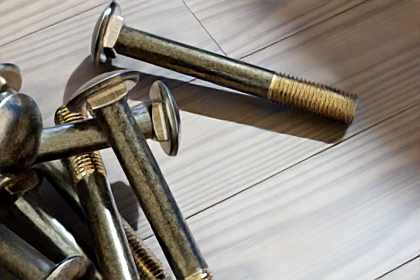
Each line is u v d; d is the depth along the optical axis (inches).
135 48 22.76
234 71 22.48
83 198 19.85
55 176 20.90
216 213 21.43
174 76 23.54
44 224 19.99
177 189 21.76
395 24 24.51
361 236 21.14
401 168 22.12
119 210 21.45
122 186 21.79
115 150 19.38
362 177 21.98
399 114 22.97
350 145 22.47
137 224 21.25
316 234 21.15
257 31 24.36
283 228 21.23
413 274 20.63
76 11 24.69
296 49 24.05
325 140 22.53
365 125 22.78
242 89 22.63
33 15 24.60
